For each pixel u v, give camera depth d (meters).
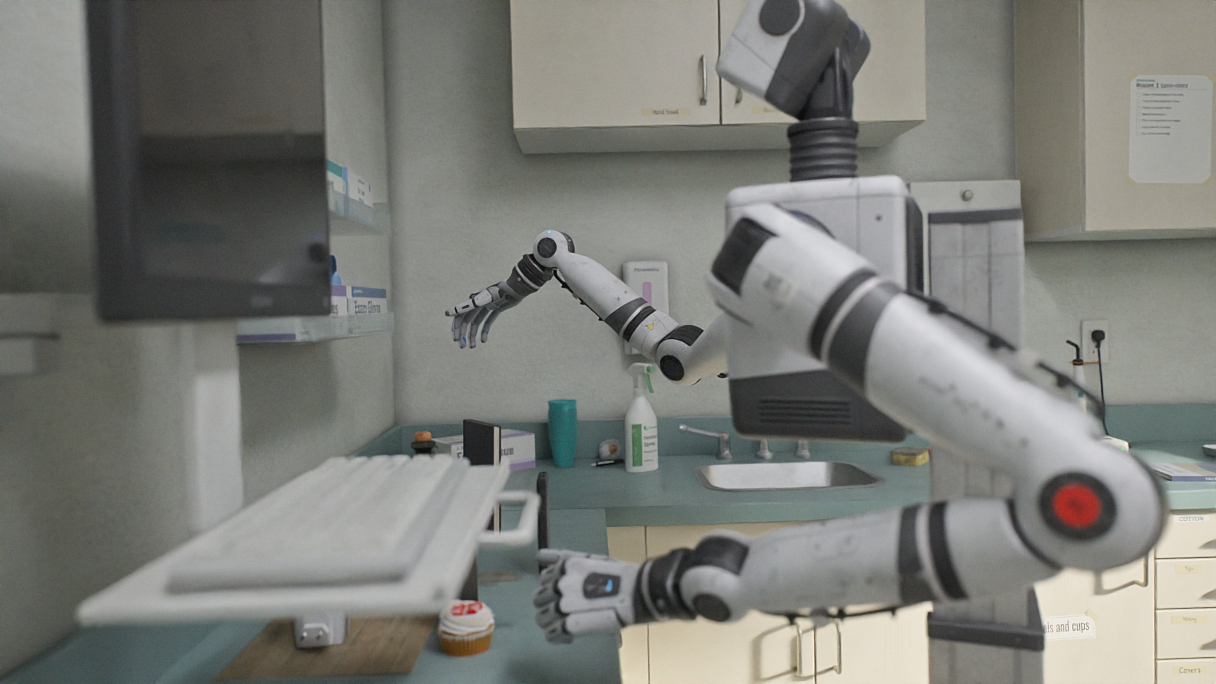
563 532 1.532
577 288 1.516
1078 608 1.764
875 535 0.677
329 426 1.681
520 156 2.263
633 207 2.274
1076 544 0.579
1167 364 2.320
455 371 2.277
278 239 0.747
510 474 2.078
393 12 2.244
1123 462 0.577
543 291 2.276
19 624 0.754
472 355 2.277
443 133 2.257
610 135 2.043
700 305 2.286
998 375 0.641
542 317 2.278
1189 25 1.973
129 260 0.502
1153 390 2.321
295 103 0.801
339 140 1.802
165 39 0.551
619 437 2.273
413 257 2.265
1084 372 2.316
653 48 1.947
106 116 0.496
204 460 0.674
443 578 0.513
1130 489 0.567
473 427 1.519
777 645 1.753
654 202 2.275
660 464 2.160
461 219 2.265
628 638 1.745
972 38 2.280
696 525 1.741
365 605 0.504
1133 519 0.563
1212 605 1.771
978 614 0.899
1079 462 0.585
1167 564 1.766
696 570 0.764
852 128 0.980
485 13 2.249
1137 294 2.312
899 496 1.746
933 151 2.287
